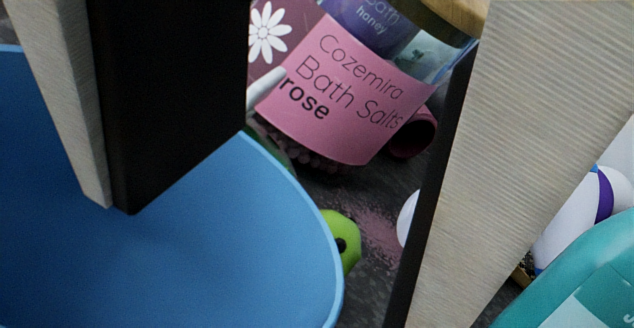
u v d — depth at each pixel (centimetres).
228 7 6.3
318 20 42.4
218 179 25.0
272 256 24.9
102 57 5.5
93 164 6.2
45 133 22.4
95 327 25.3
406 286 5.6
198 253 25.7
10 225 23.5
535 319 38.7
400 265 5.5
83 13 5.3
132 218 25.2
